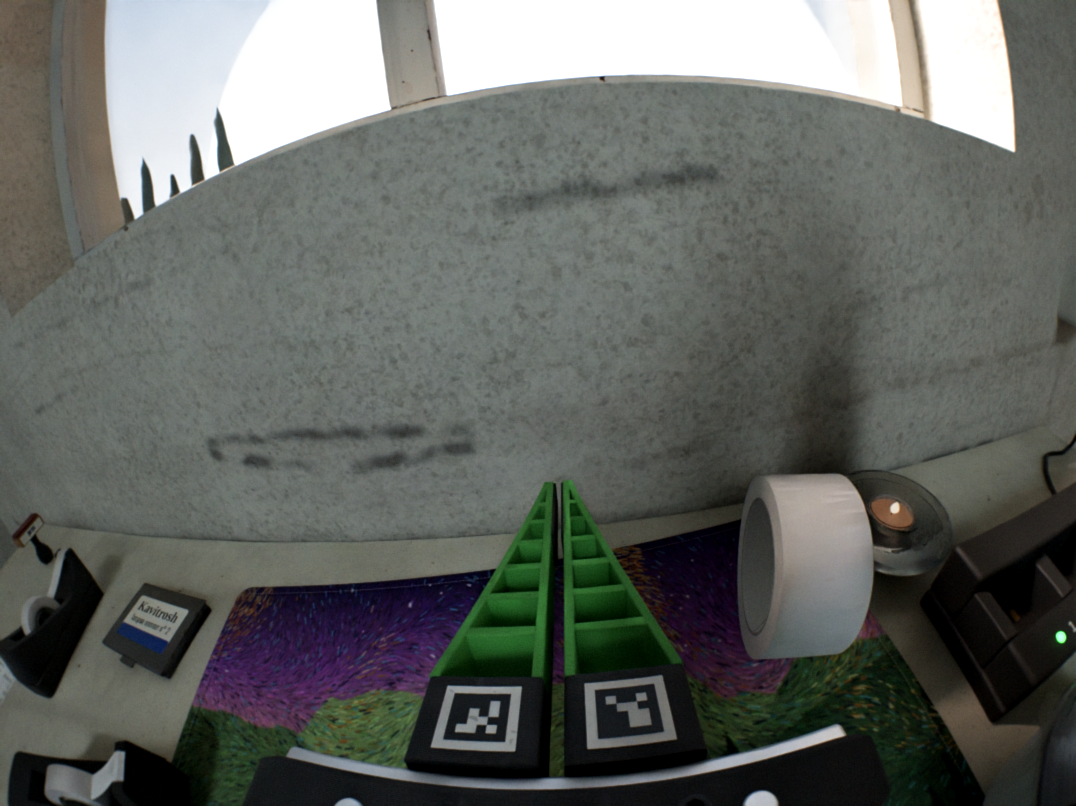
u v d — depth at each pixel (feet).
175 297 0.826
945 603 0.583
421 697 0.713
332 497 1.131
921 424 1.044
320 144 0.695
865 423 1.036
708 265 0.836
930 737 0.411
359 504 1.142
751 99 0.659
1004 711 0.342
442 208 0.777
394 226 0.790
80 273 0.752
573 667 0.264
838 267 0.825
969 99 0.677
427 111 0.681
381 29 0.867
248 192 0.726
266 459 1.067
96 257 0.740
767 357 0.938
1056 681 0.330
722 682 0.664
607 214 0.789
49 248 0.931
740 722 0.583
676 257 0.829
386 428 1.020
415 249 0.815
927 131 0.633
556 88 0.666
